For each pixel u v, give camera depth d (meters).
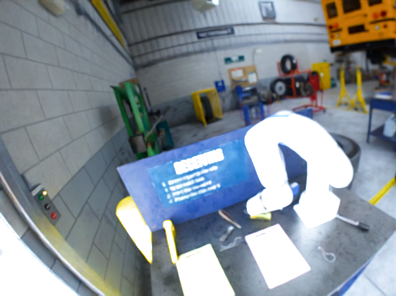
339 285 0.296
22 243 0.424
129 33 5.871
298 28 7.197
